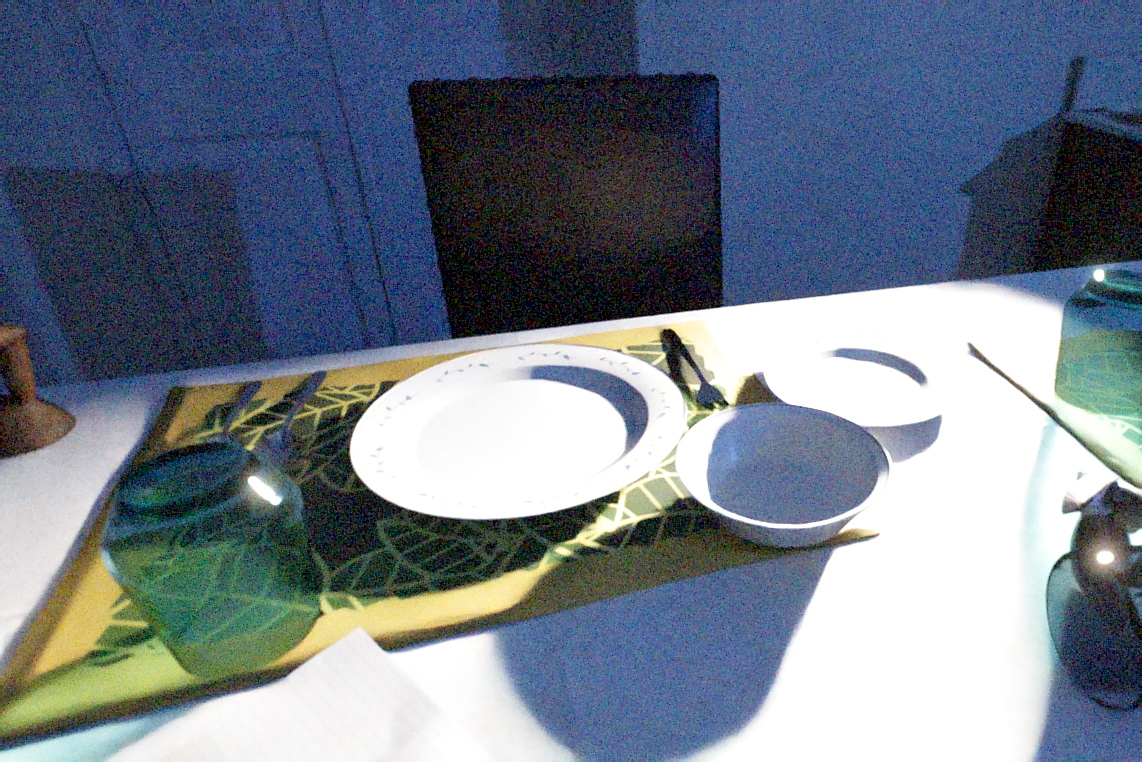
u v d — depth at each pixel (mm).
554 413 646
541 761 373
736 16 1547
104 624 443
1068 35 1792
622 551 503
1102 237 1824
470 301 1025
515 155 961
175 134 1613
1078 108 1854
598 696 406
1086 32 1802
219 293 1799
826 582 483
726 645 437
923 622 454
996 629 450
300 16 1580
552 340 782
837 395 683
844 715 398
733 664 426
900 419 627
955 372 735
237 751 375
